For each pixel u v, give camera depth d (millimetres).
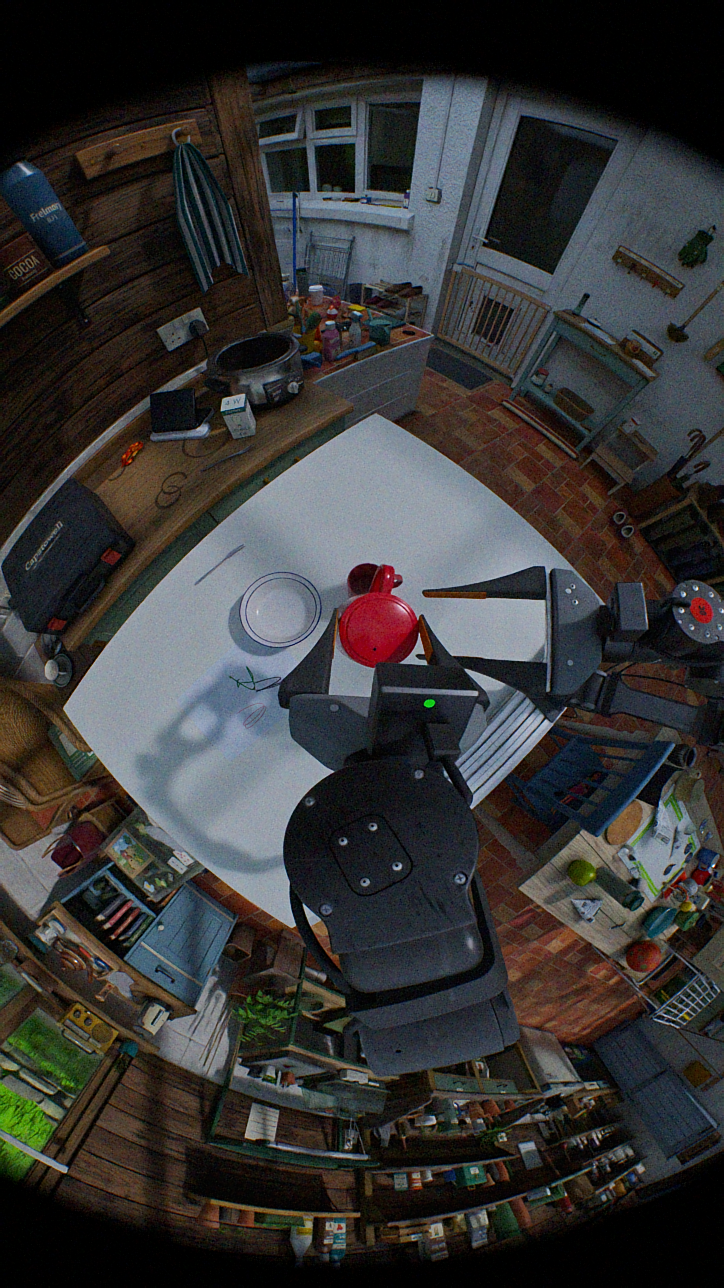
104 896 987
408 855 71
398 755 133
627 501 1499
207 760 658
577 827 758
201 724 661
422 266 937
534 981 1405
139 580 710
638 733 885
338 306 938
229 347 507
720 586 1188
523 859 874
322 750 177
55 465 536
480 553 673
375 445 687
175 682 665
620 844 729
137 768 658
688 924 614
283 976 1095
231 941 1255
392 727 123
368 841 76
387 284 1196
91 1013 456
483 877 1466
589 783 777
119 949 810
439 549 674
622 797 597
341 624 299
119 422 587
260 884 644
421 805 82
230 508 759
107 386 462
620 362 765
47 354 263
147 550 638
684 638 151
